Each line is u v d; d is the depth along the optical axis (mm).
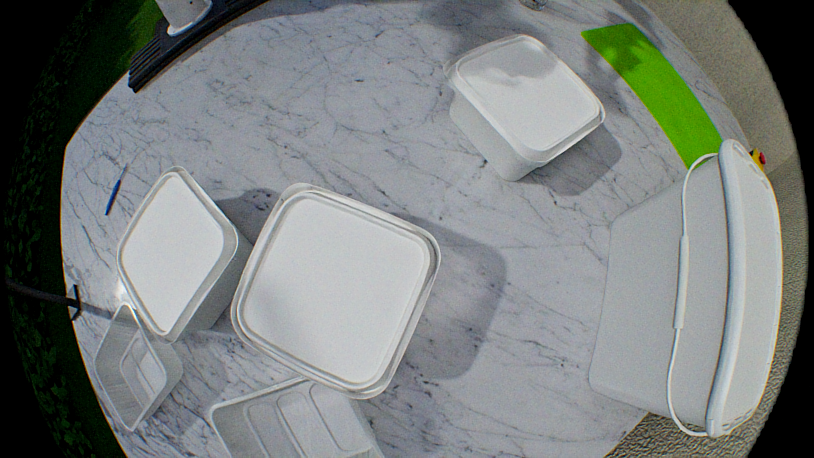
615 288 362
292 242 306
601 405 356
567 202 418
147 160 434
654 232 296
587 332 380
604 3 550
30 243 958
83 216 412
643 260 310
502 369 372
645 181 430
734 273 146
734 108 672
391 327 290
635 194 424
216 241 306
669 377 196
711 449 204
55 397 709
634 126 453
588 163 433
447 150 432
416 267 302
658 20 568
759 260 147
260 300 294
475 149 433
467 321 385
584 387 364
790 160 314
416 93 453
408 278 300
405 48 474
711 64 673
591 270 398
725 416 118
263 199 416
